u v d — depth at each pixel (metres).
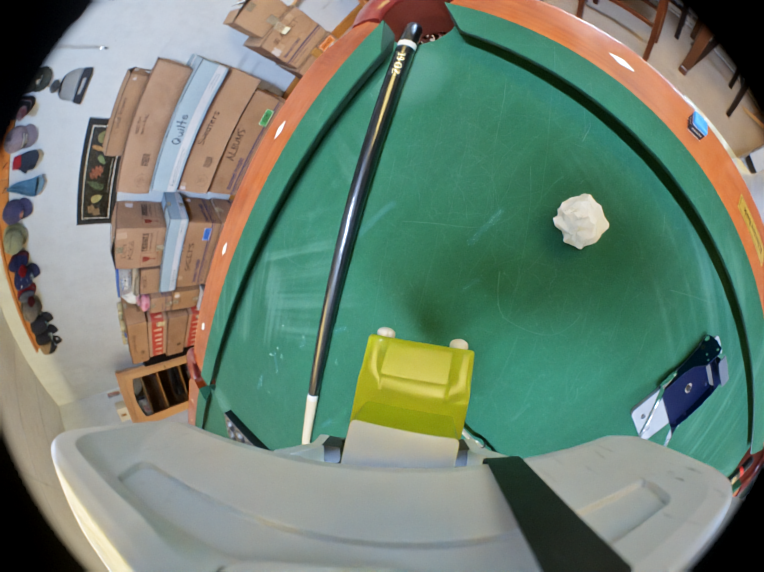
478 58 0.230
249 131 1.016
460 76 0.247
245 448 0.068
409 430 0.094
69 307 0.815
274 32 0.676
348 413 0.402
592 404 0.223
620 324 0.204
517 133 0.233
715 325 0.120
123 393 1.379
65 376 0.876
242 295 0.511
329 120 0.319
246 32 0.640
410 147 0.296
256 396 0.549
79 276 0.836
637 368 0.192
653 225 0.169
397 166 0.308
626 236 0.191
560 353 0.242
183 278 1.416
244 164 1.158
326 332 0.373
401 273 0.325
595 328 0.220
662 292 0.171
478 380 0.293
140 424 0.051
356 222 0.329
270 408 0.525
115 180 0.783
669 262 0.163
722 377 0.086
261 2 0.493
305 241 0.397
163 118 0.611
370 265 0.345
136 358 1.391
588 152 0.197
